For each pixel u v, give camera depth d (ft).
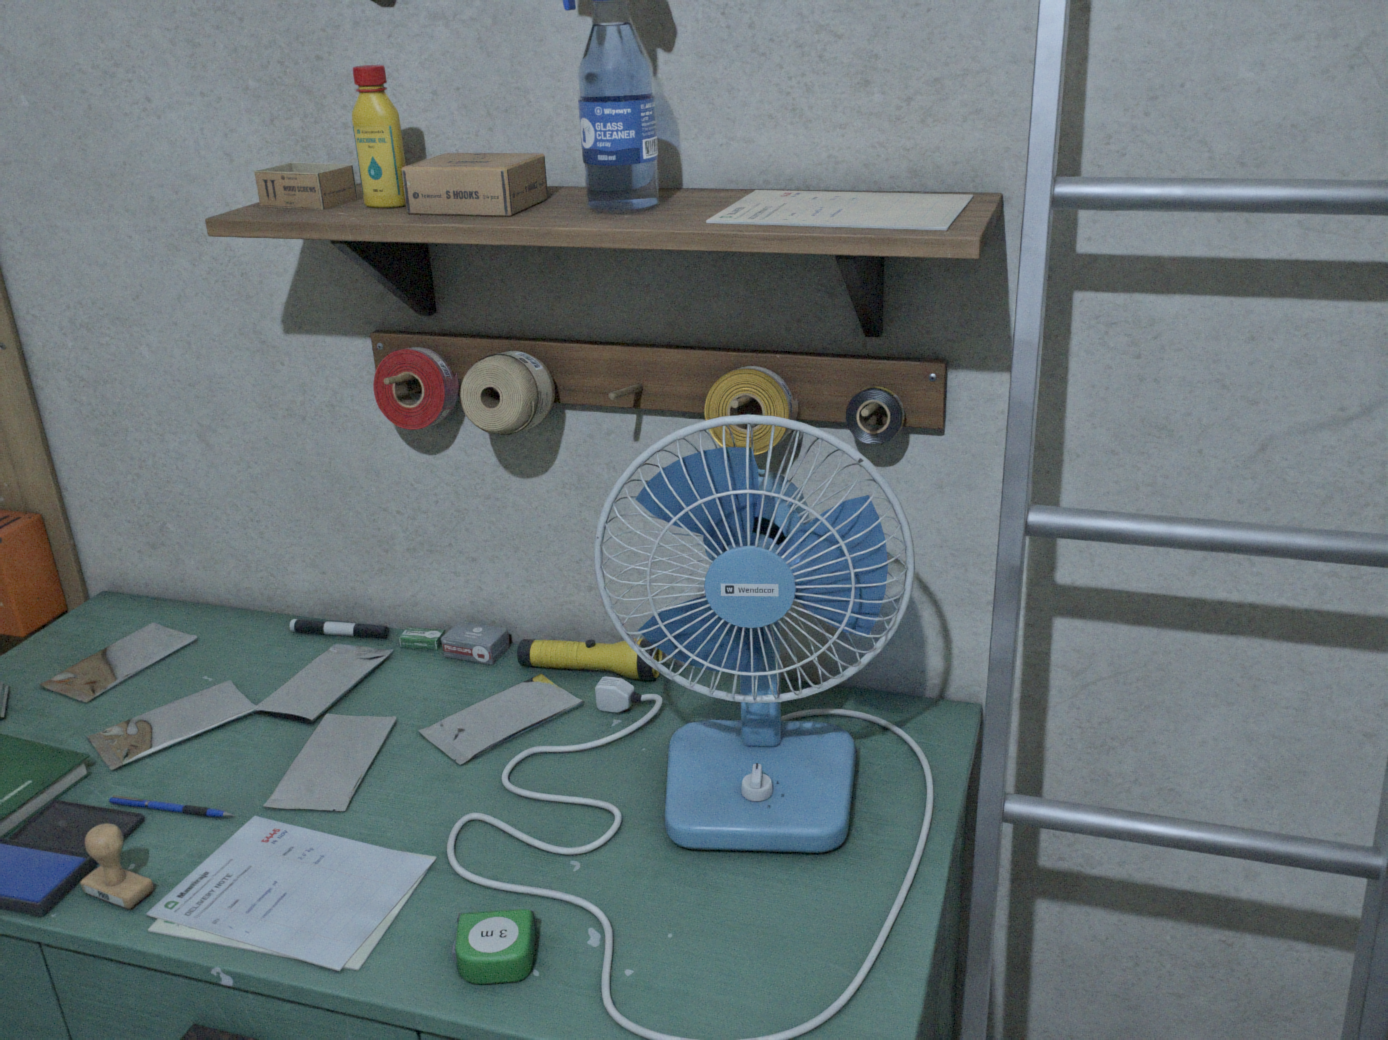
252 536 5.364
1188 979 4.850
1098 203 3.363
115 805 4.254
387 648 5.151
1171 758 4.491
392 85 4.341
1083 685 4.478
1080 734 4.561
